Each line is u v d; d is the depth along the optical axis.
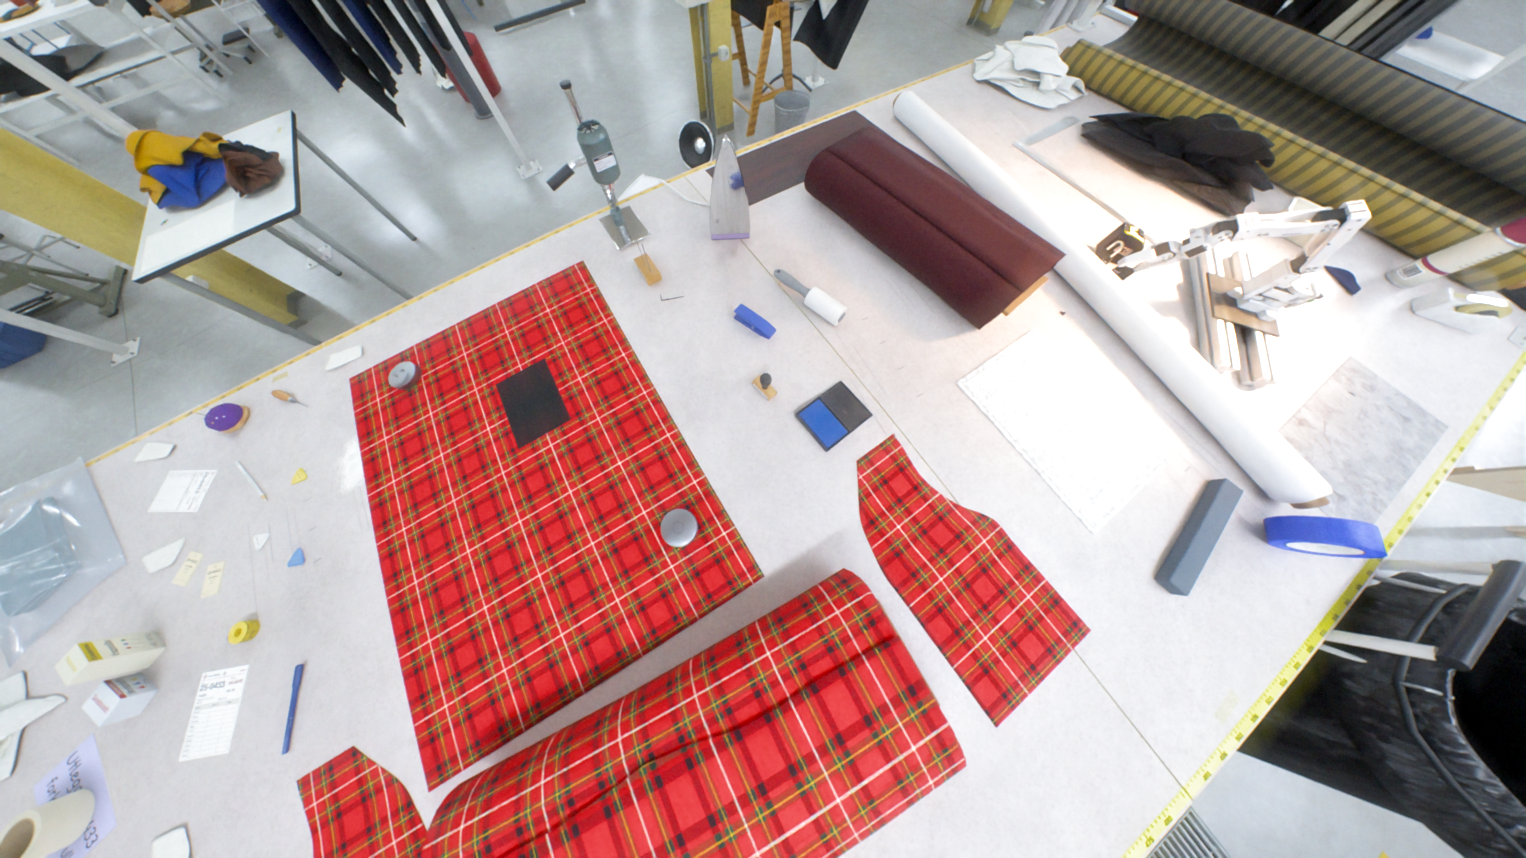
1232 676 0.539
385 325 0.881
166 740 0.557
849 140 0.887
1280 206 0.935
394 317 0.890
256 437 0.775
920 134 1.045
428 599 0.633
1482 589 0.477
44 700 0.578
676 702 0.462
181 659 0.605
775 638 0.491
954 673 0.563
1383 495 0.631
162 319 2.117
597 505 0.689
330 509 0.705
